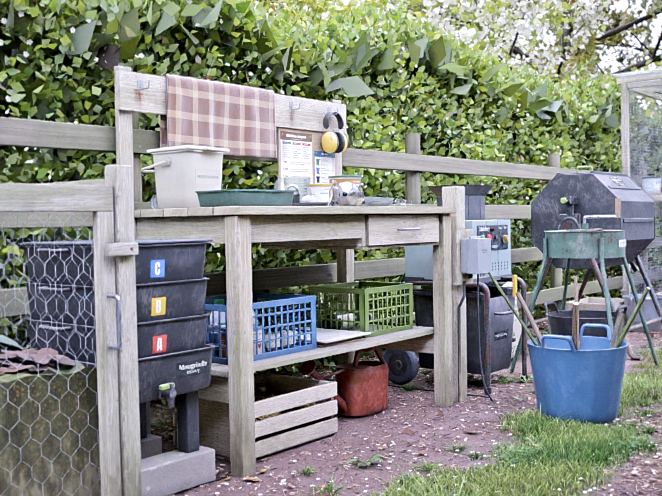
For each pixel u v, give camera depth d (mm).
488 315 3816
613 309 4714
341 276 3934
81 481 1932
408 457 2845
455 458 2826
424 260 4028
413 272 4071
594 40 12029
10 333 3099
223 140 3350
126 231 1987
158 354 2421
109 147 3027
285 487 2547
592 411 3209
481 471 2567
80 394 1972
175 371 2452
